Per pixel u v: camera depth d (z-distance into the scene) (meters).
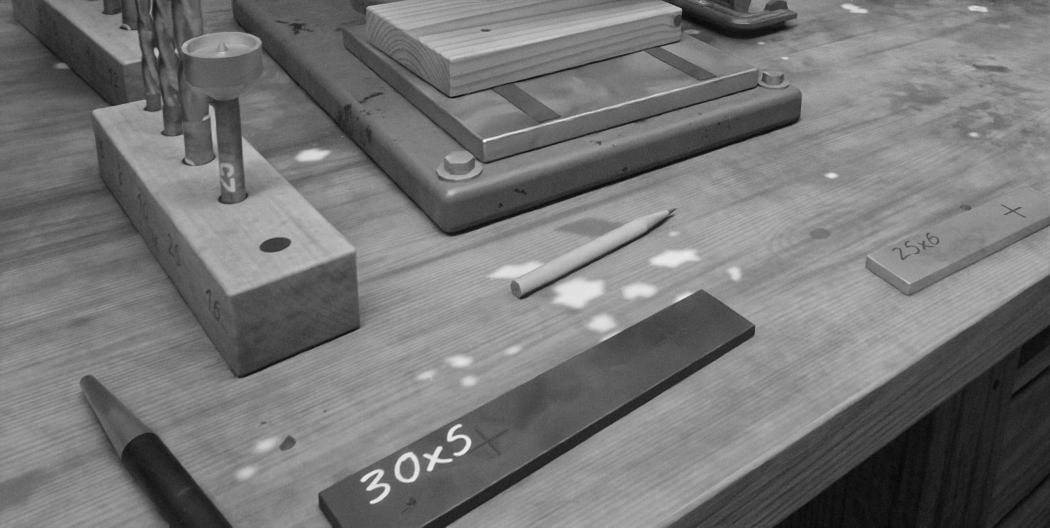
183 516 0.242
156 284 0.345
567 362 0.315
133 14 0.494
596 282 0.368
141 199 0.360
